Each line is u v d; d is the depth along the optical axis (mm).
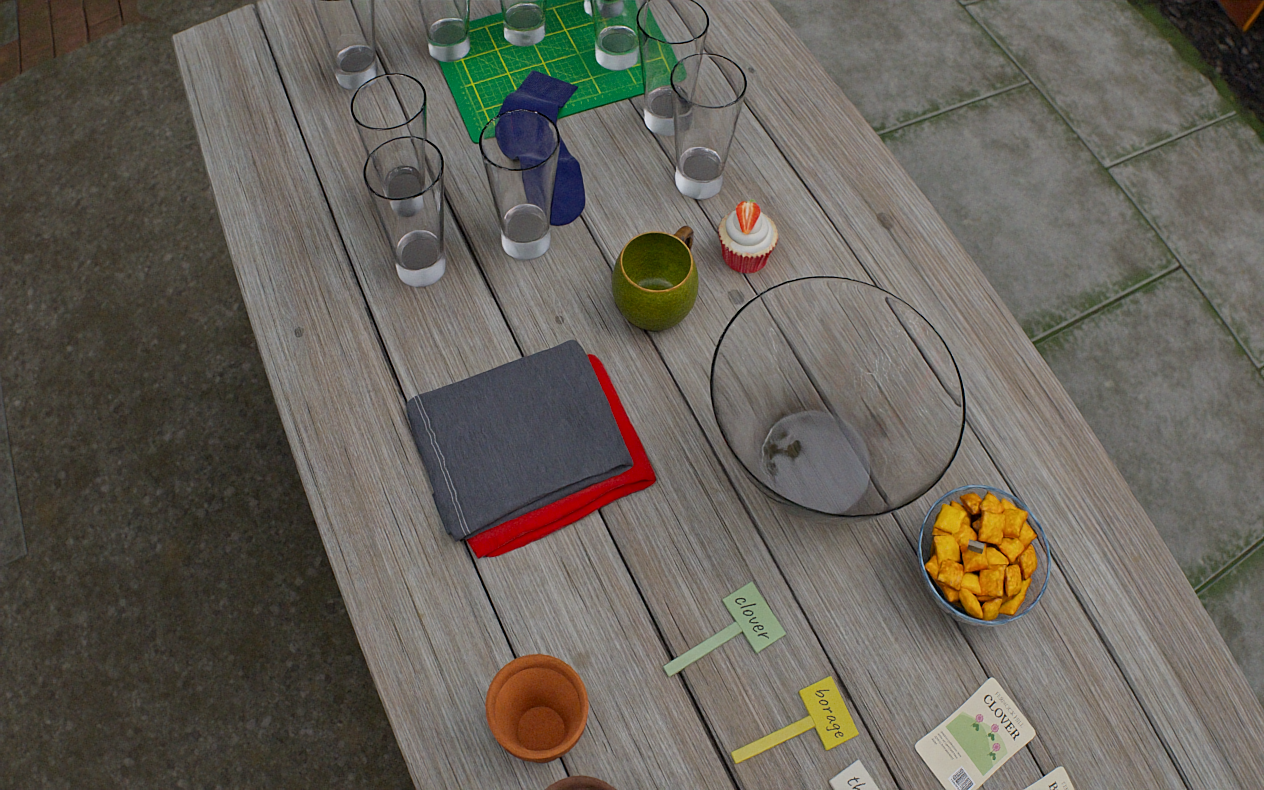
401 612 1059
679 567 1087
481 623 1055
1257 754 975
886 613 1063
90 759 1722
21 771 1700
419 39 1464
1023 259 2286
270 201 1318
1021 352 1219
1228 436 2073
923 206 1325
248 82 1427
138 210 2334
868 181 1342
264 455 2030
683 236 1206
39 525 1943
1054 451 1155
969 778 974
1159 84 2604
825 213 1322
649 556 1092
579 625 1056
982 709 1008
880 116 2489
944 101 2523
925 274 1272
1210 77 2634
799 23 2648
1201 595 1896
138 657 1822
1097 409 2102
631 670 1034
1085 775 975
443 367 1199
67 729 1746
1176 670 1025
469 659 1037
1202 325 2214
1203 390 2129
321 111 1396
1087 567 1086
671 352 1212
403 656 1037
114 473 2004
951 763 982
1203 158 2473
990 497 1048
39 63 2606
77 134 2463
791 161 1358
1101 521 1112
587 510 1107
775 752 994
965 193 2376
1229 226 2362
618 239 1289
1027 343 1226
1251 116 2567
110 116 2491
